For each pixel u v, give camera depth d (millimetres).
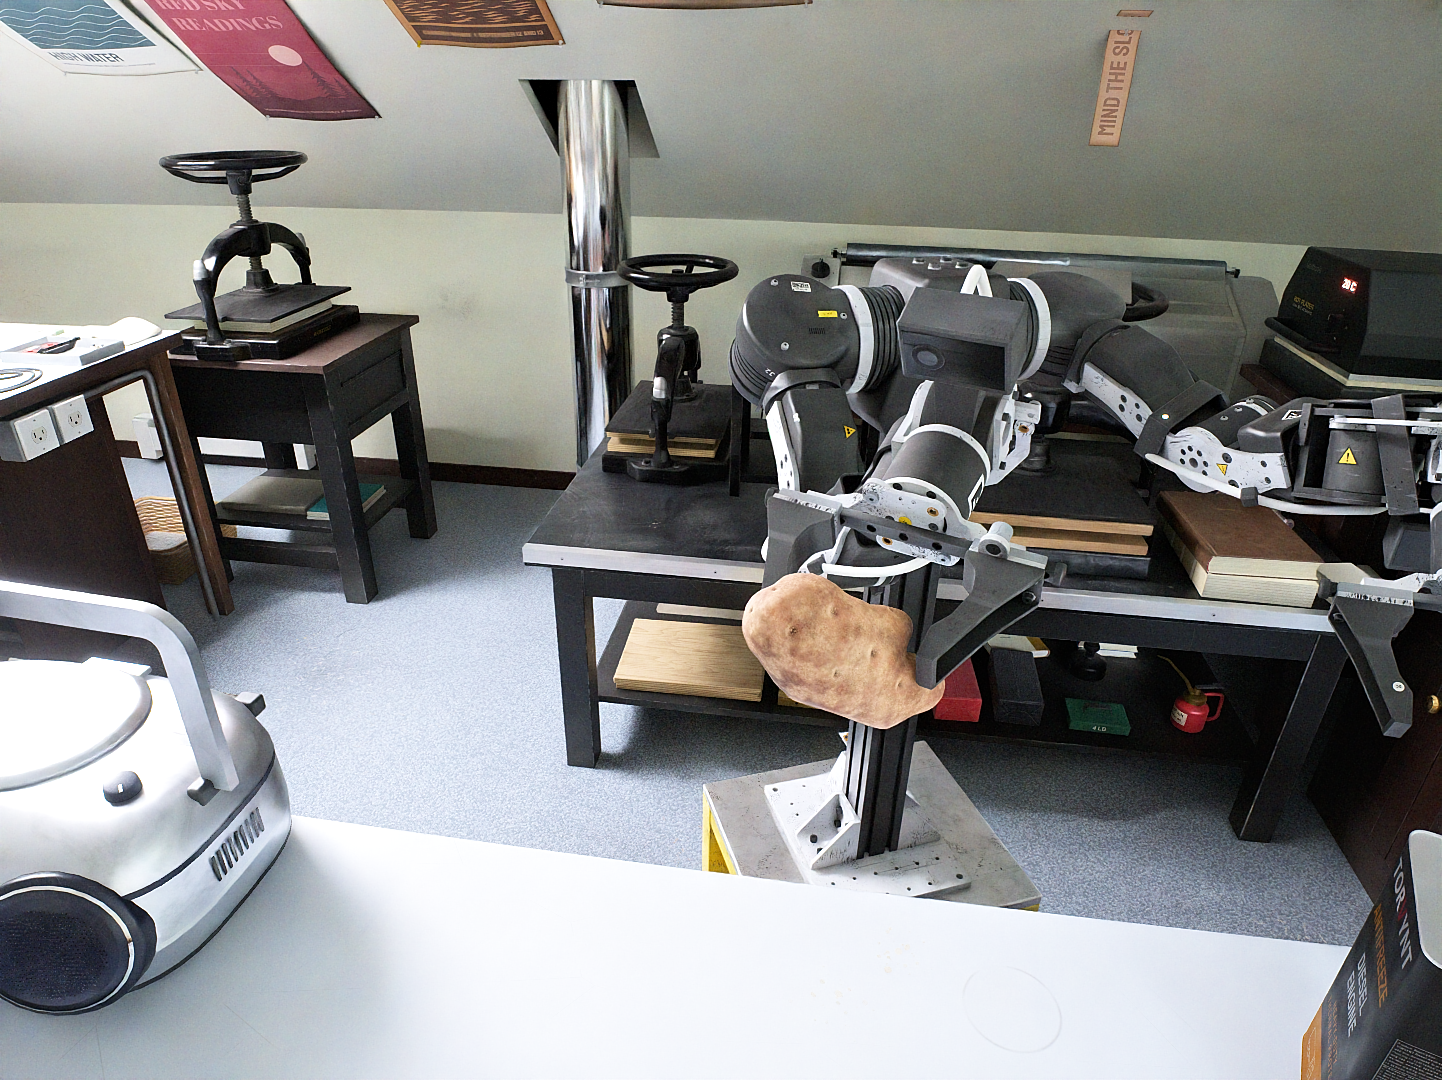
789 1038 596
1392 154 2128
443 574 2793
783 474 793
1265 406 763
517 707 2208
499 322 3122
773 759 2052
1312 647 1619
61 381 1897
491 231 2981
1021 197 2532
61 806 589
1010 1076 573
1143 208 2519
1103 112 1897
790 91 2146
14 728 645
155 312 3305
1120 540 1639
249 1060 573
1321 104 1975
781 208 2742
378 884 705
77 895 557
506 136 2470
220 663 2351
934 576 988
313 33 2079
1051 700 2001
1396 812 1638
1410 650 1646
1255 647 1636
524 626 2535
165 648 568
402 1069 571
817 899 700
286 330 2344
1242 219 2518
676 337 2040
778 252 2873
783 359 790
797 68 2055
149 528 3003
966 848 1200
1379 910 520
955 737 1904
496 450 3352
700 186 2653
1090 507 1631
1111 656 2156
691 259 2107
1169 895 1711
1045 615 1672
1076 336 875
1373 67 1834
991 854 1190
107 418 2299
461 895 698
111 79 2336
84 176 2930
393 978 631
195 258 3183
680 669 2030
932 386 565
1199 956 654
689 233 2888
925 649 442
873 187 2561
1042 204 2558
